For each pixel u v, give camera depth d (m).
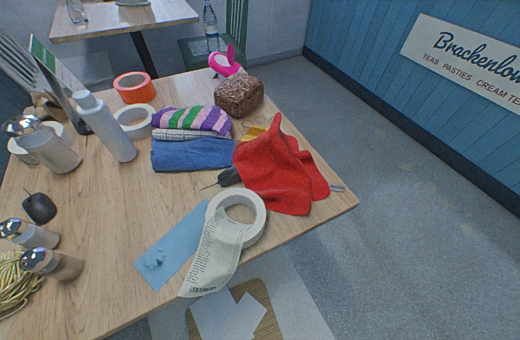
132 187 0.455
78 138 0.545
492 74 1.111
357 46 1.784
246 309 0.557
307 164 0.496
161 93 0.673
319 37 2.137
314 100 1.919
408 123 1.614
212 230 0.359
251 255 0.372
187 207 0.428
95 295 0.332
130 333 0.884
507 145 1.163
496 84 1.111
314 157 0.514
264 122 0.592
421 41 1.346
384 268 1.051
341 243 1.125
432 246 1.121
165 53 1.832
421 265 1.062
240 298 0.572
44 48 0.479
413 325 0.912
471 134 1.291
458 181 1.382
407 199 1.295
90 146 0.528
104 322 0.311
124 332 0.886
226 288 0.587
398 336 0.888
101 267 0.357
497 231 1.176
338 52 1.987
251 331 0.528
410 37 1.394
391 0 1.431
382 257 1.084
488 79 1.131
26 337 0.300
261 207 0.389
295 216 0.418
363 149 1.550
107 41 1.599
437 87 1.365
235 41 1.600
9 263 0.316
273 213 0.422
